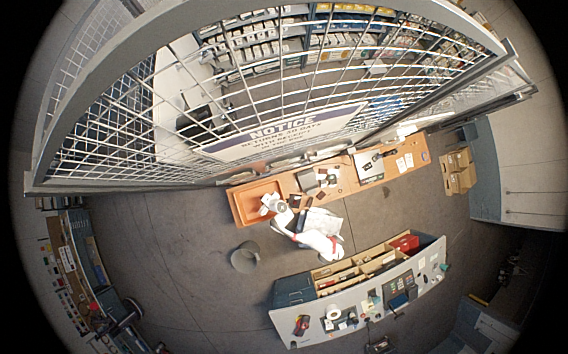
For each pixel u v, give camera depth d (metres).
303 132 0.550
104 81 0.077
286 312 1.501
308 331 1.490
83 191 0.227
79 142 1.882
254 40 1.710
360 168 1.559
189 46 1.126
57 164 0.140
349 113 0.468
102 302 1.495
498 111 1.349
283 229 1.080
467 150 2.257
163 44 0.087
